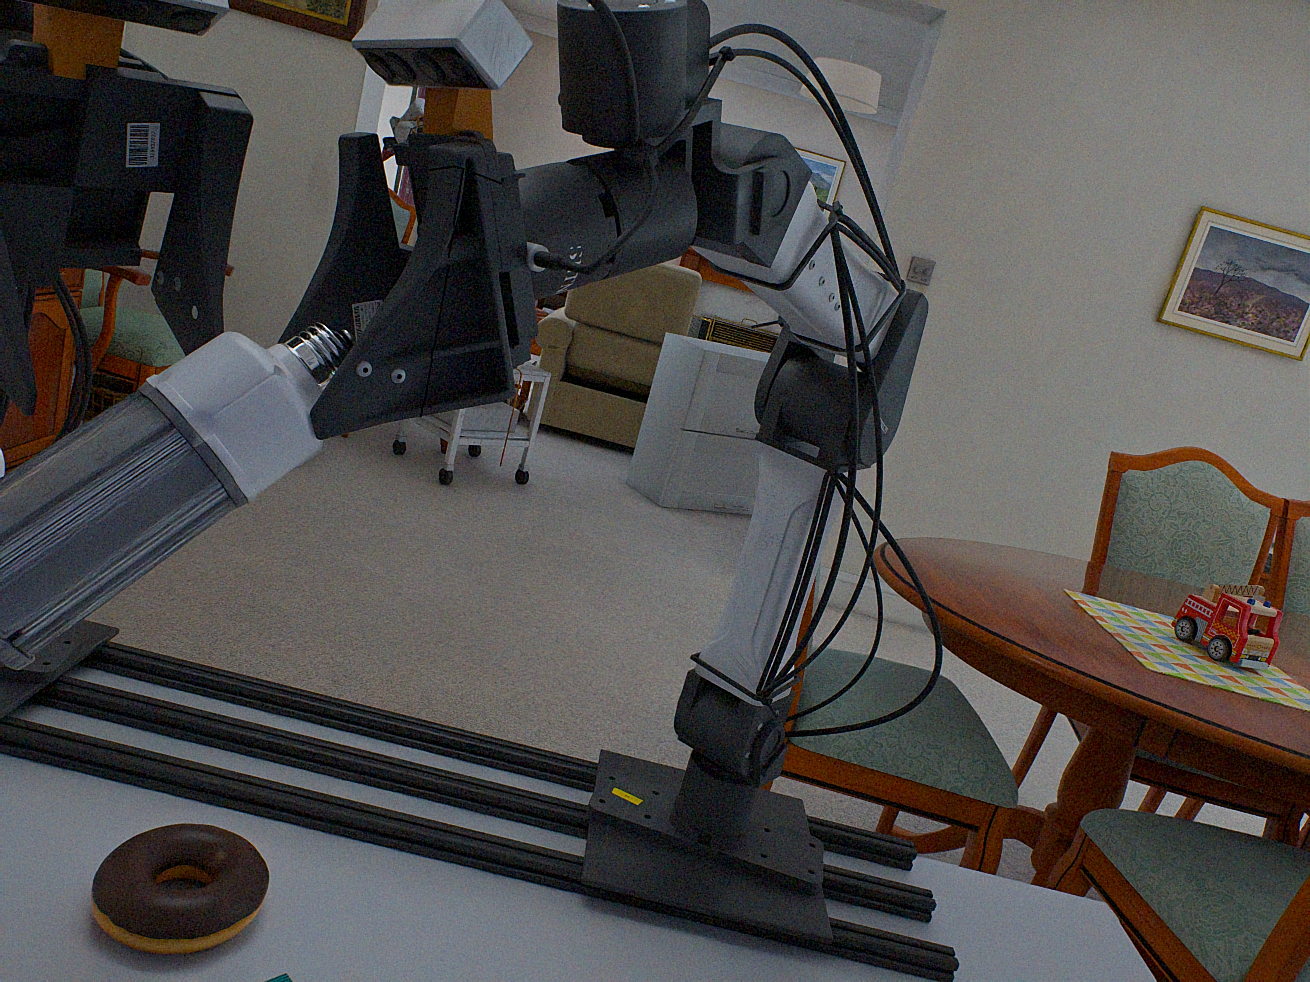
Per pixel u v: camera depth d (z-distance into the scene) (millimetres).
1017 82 3548
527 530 3938
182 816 752
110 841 708
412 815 792
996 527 3949
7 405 742
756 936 793
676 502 4810
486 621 3031
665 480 4769
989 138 3596
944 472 3900
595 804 844
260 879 665
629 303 5357
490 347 412
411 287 390
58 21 381
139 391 386
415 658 2689
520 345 436
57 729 778
